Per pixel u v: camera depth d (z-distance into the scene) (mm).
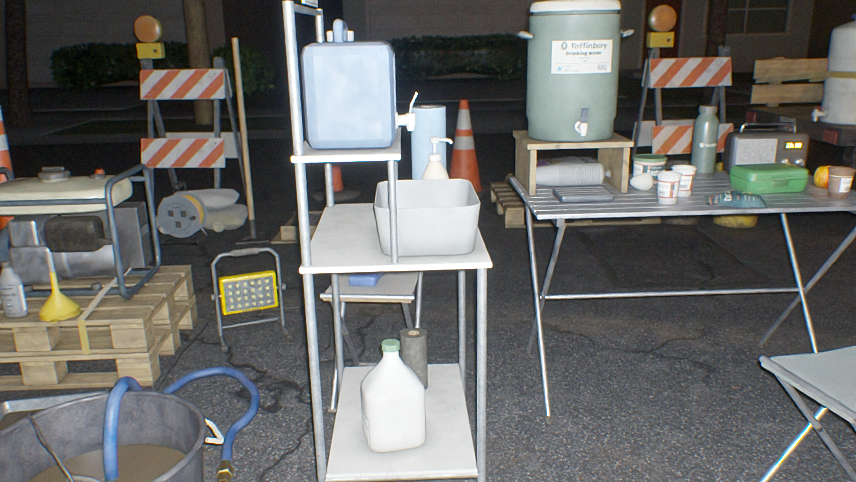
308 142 1494
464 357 2186
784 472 2001
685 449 2119
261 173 6435
